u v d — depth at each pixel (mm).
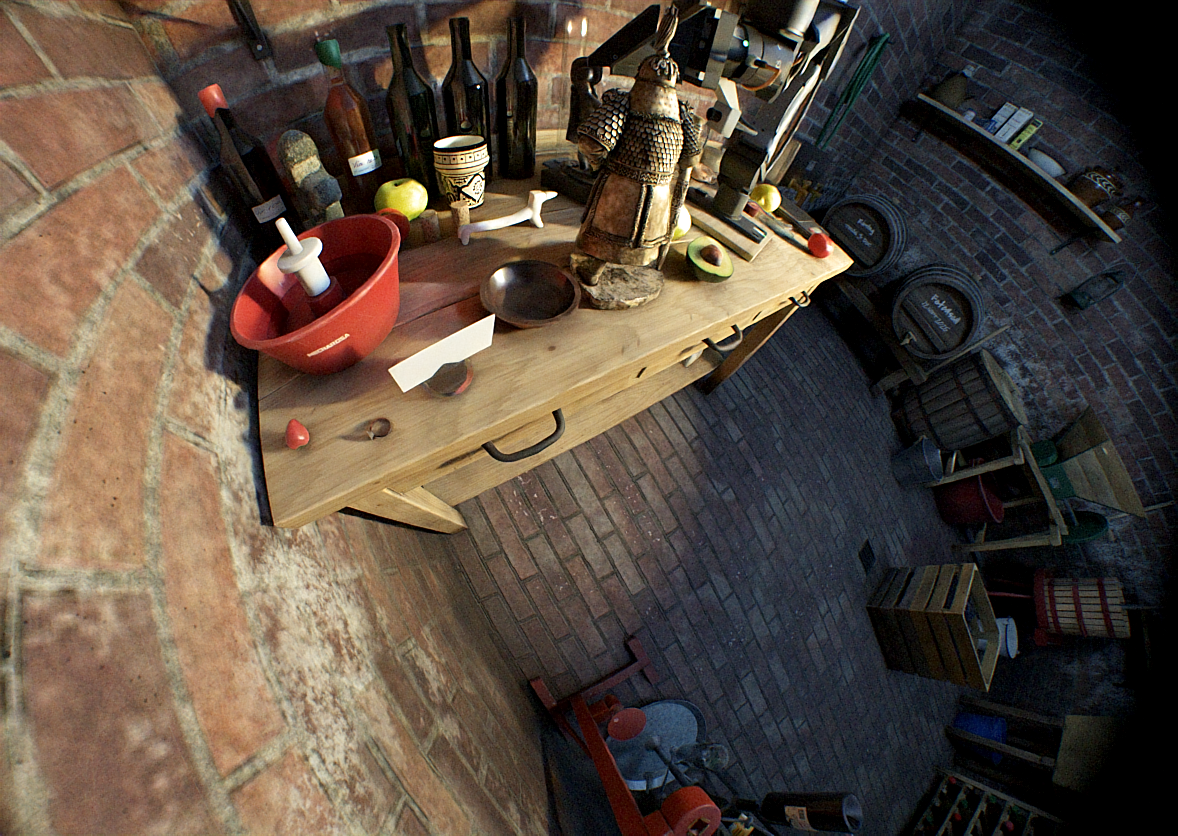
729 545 974
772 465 1099
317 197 265
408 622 428
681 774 460
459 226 370
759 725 621
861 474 1044
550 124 485
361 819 95
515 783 306
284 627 183
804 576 876
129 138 93
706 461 1120
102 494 79
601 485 1096
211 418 208
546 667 829
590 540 1016
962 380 649
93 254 83
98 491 77
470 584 959
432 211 339
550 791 375
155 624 80
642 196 218
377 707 216
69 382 69
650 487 1086
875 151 729
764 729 607
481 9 224
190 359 193
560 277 311
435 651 449
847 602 783
